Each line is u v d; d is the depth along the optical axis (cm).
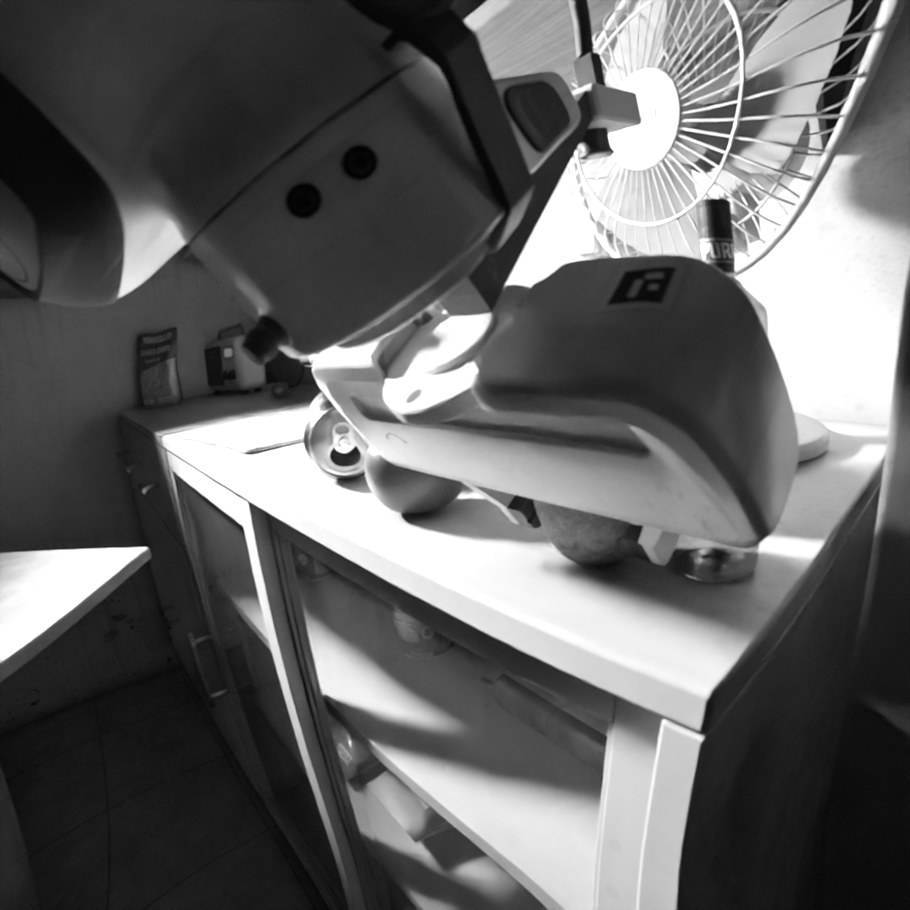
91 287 15.6
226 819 101.4
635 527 20.9
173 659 161.5
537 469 18.2
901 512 13.3
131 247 14.7
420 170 11.4
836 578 26.1
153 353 133.4
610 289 13.2
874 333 44.9
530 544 27.4
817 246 47.1
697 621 18.4
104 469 142.0
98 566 43.5
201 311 154.9
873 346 45.2
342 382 22.4
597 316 12.7
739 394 11.4
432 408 16.4
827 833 16.9
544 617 20.3
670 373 10.8
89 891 88.6
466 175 12.2
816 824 39.1
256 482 44.6
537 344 13.5
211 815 102.4
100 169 11.7
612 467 15.1
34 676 133.4
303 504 37.4
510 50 49.0
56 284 14.6
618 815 21.1
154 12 8.6
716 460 11.1
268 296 12.9
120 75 9.3
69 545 137.0
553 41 47.4
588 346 12.2
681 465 12.4
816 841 40.2
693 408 10.7
